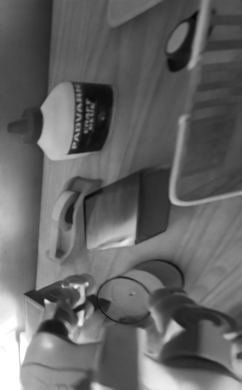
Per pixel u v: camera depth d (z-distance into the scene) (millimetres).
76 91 186
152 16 169
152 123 199
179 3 154
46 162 341
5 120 284
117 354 57
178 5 155
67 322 112
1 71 249
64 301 123
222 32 144
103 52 208
